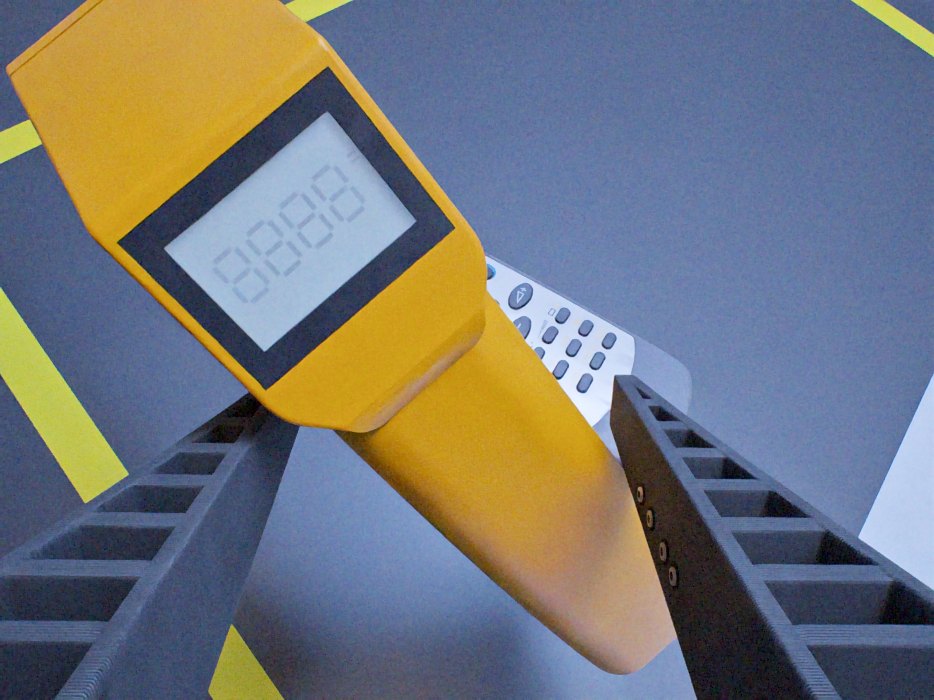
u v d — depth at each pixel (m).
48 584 0.079
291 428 0.138
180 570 0.083
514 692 0.248
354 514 0.271
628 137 0.374
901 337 0.331
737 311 0.330
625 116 0.381
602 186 0.357
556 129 0.372
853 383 0.318
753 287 0.337
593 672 0.253
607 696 0.250
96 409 0.281
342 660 0.247
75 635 0.070
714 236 0.349
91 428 0.277
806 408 0.310
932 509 0.293
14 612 0.080
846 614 0.082
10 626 0.071
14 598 0.080
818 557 0.092
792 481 0.293
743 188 0.365
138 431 0.278
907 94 0.410
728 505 0.101
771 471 0.295
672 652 0.258
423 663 0.249
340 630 0.252
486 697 0.246
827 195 0.368
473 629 0.256
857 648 0.071
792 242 0.352
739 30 0.423
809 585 0.081
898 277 0.348
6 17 0.374
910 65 0.422
